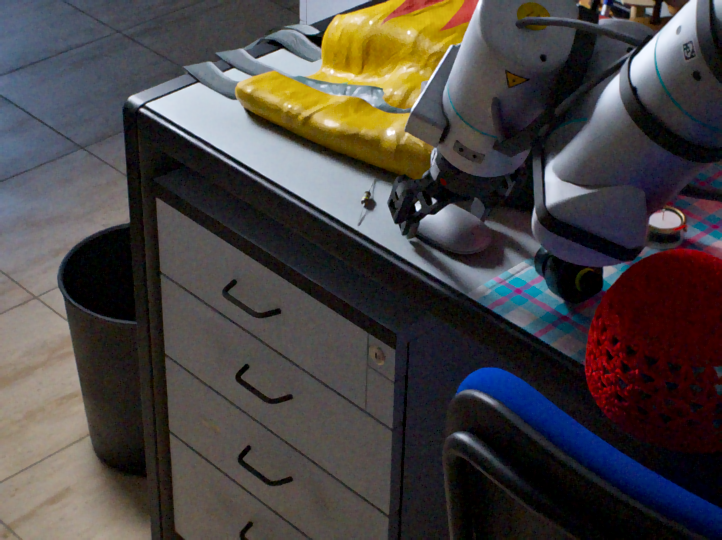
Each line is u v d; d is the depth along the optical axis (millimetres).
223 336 2064
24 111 3458
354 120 1894
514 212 1813
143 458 2520
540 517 1406
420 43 1945
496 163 1579
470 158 1579
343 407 1929
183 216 2024
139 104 1991
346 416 1932
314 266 1895
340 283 1869
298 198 1833
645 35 1494
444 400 1922
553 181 1430
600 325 1522
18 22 3790
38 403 2686
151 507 2357
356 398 1903
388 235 1770
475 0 2012
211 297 2049
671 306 1468
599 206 1394
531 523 1426
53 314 2883
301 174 1867
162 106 1985
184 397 2196
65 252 3039
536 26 1454
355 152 1876
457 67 1519
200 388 2156
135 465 2533
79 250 2513
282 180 1855
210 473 2224
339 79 2018
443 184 1654
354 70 2013
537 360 1621
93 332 2392
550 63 1445
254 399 2068
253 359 2033
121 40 3730
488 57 1456
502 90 1477
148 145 2024
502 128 1514
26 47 3691
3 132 3386
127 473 2554
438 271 1717
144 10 3856
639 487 1297
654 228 1744
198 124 1952
